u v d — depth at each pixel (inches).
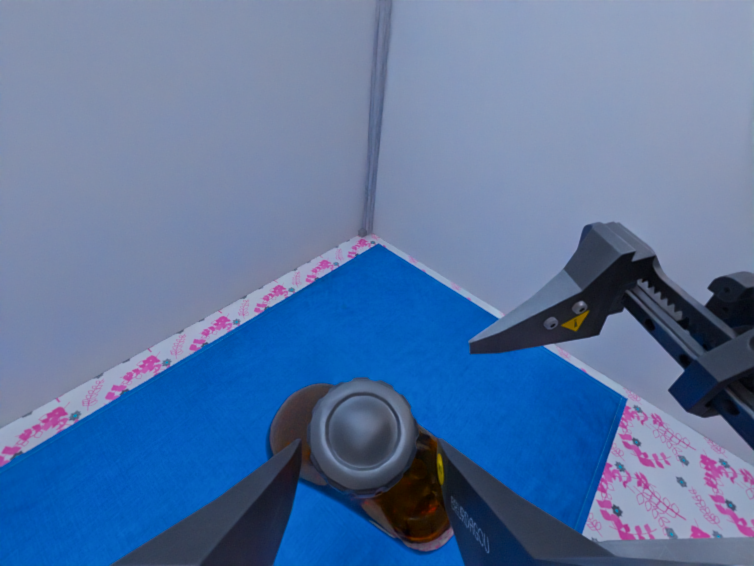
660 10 13.69
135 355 21.78
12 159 12.81
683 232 16.90
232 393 20.52
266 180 22.04
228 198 20.66
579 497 18.17
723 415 4.91
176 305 22.06
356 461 3.28
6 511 15.39
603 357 23.59
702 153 14.98
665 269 18.26
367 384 3.75
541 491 18.21
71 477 16.58
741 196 14.84
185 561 2.27
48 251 15.24
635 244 5.65
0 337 15.65
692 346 4.97
